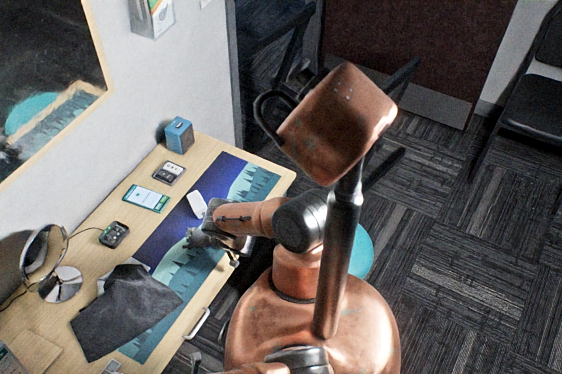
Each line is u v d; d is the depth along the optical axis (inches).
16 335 68.64
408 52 123.86
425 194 120.68
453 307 104.80
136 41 74.03
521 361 99.00
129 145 81.60
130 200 80.56
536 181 123.37
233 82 101.45
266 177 84.02
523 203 119.70
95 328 68.76
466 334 101.68
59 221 74.63
